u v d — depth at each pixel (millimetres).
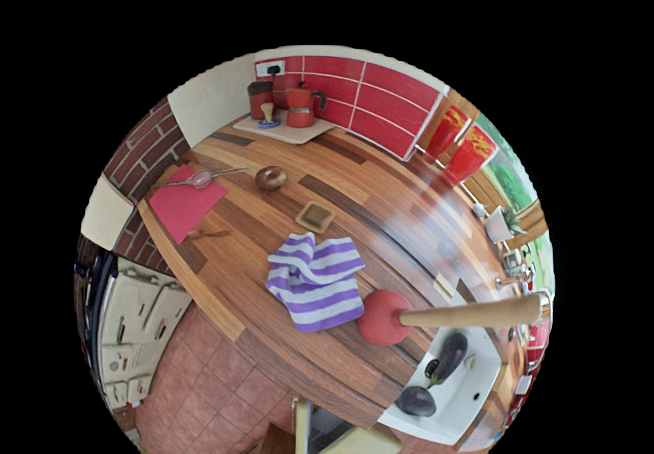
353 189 336
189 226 300
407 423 292
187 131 282
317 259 289
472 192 378
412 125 247
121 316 423
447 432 332
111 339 385
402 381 268
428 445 962
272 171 300
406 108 205
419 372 498
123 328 418
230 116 367
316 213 308
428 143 361
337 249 286
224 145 357
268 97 277
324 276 273
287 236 306
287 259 251
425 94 120
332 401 257
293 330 278
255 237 305
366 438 575
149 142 175
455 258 324
